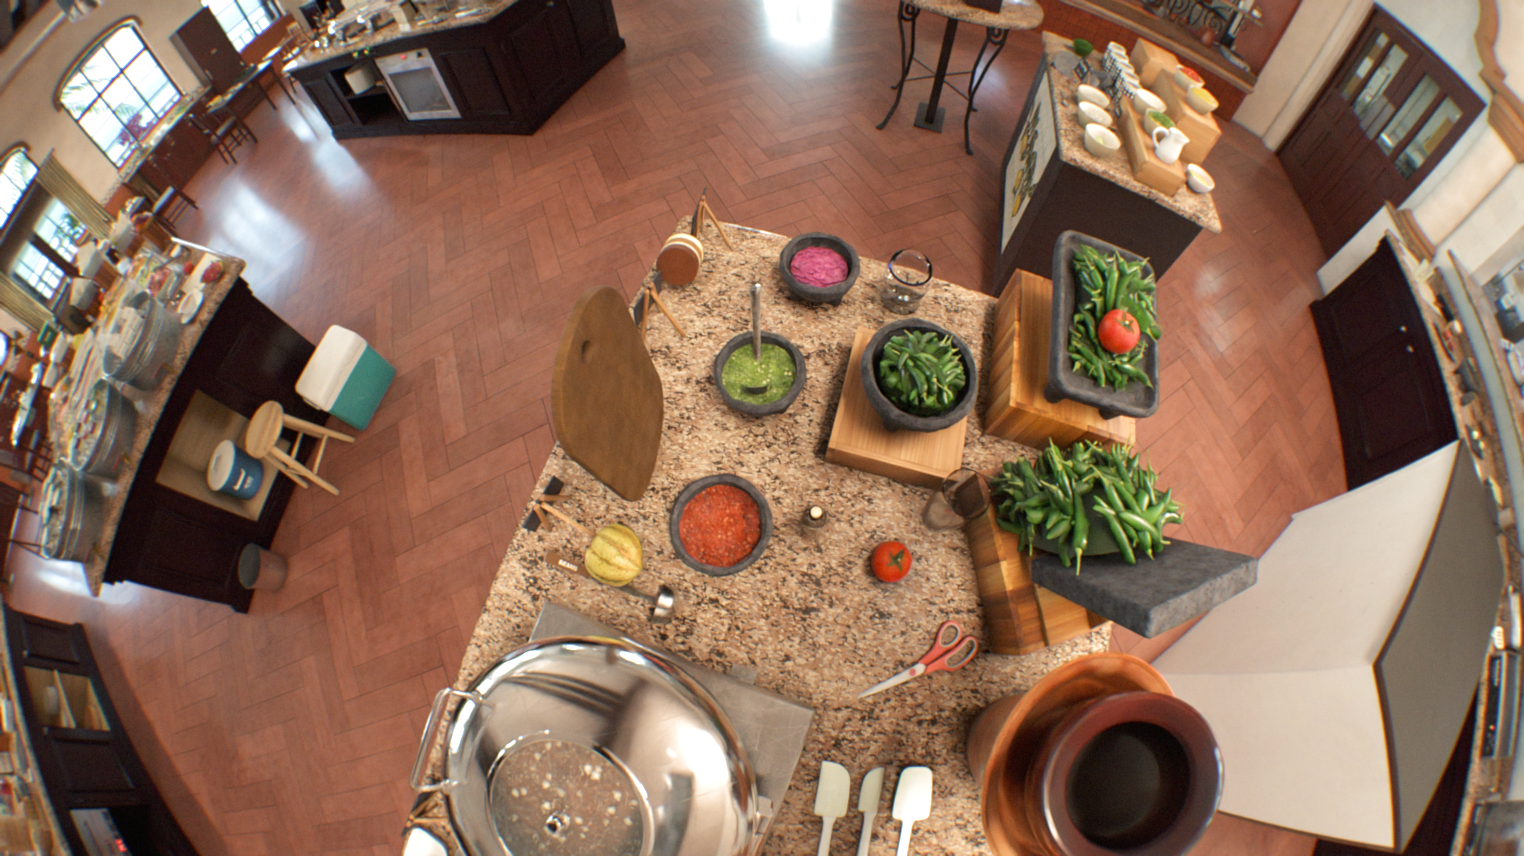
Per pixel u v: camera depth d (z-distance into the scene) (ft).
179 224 10.479
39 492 5.944
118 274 4.575
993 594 2.288
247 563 4.986
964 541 2.565
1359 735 1.563
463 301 7.164
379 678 4.899
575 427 1.700
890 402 2.286
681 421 2.892
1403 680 1.371
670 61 9.914
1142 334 2.211
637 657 1.746
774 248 3.392
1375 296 4.861
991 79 9.549
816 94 9.060
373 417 6.396
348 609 5.244
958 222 7.474
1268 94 8.500
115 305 3.980
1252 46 8.096
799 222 7.487
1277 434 5.812
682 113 8.886
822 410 2.893
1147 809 1.258
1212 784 0.853
